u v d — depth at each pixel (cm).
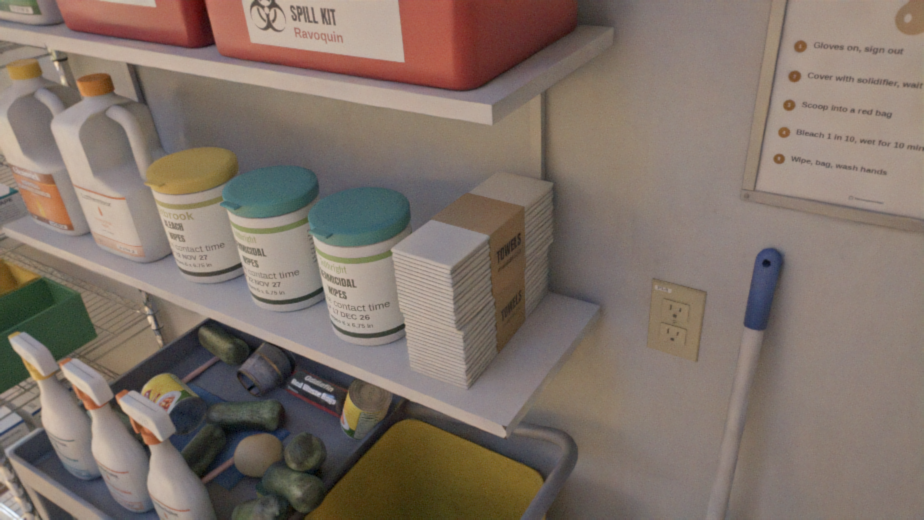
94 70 143.6
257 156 128.6
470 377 87.5
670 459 108.9
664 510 114.9
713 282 90.5
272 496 105.4
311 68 73.2
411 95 65.9
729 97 78.6
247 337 153.6
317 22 69.6
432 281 80.6
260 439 121.3
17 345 115.2
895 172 73.0
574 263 101.0
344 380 140.8
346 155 115.9
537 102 90.3
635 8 79.5
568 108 89.9
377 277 89.8
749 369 88.5
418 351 88.2
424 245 81.9
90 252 122.7
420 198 111.4
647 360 102.2
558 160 94.3
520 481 118.4
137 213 113.2
